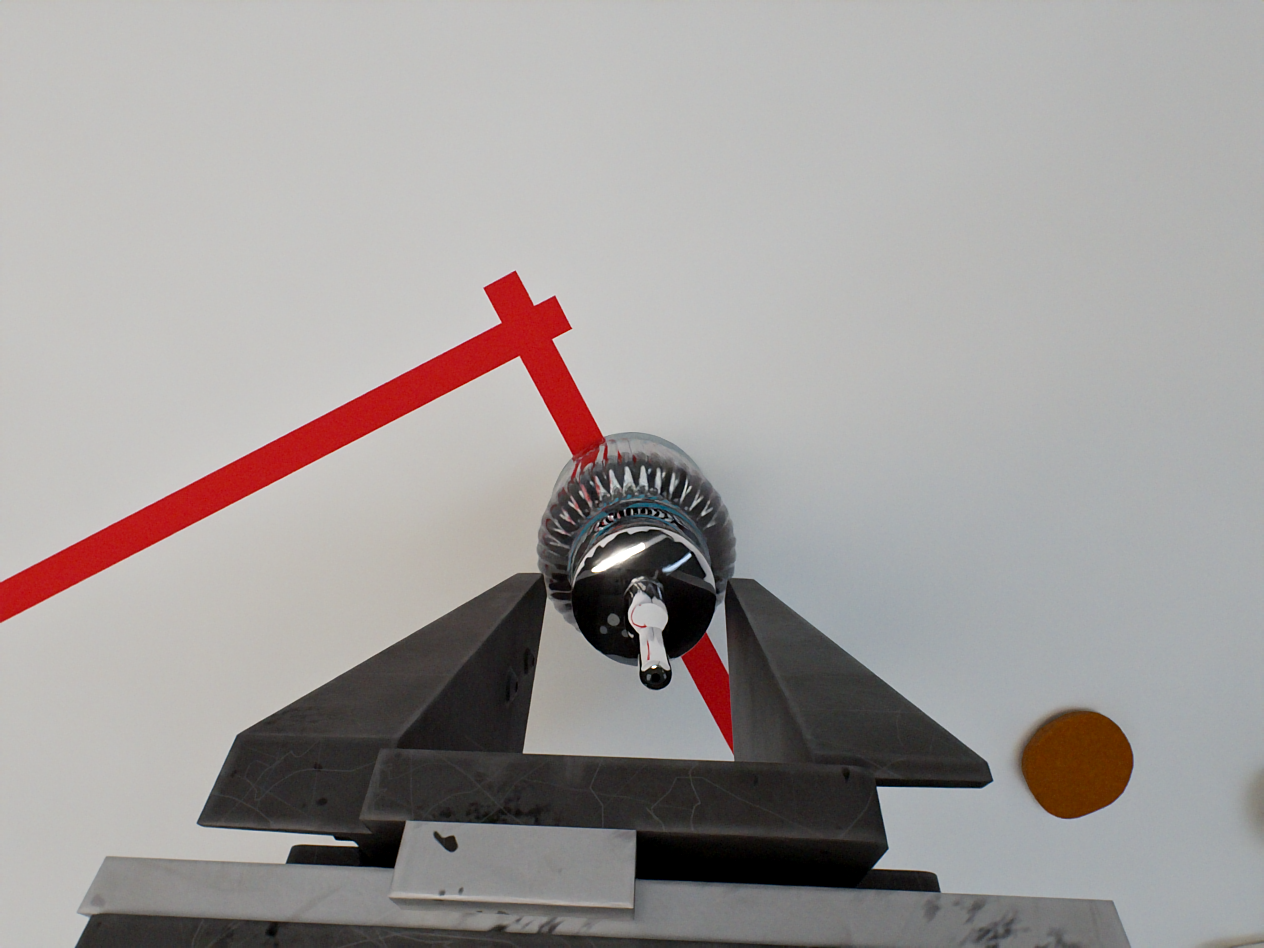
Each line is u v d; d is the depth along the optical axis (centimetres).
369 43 21.8
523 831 6.5
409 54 21.9
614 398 23.7
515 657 13.9
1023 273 23.5
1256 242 23.6
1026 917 6.4
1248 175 23.3
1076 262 23.5
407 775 6.9
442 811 6.7
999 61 22.5
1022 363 23.9
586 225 22.8
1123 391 24.2
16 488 23.5
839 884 7.6
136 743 24.9
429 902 6.3
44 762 24.9
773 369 23.7
